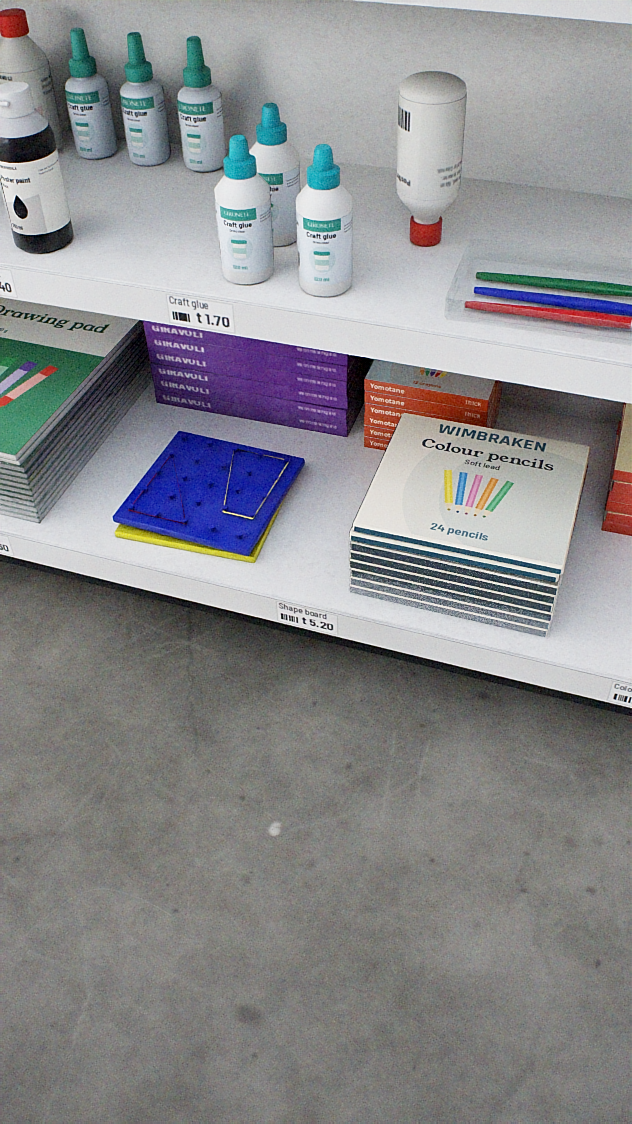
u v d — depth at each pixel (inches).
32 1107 30.91
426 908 35.40
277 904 35.65
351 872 36.47
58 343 46.54
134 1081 31.43
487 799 38.49
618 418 47.12
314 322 34.40
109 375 46.35
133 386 48.91
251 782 39.32
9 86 34.52
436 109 33.20
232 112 43.09
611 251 36.87
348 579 40.51
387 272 36.09
